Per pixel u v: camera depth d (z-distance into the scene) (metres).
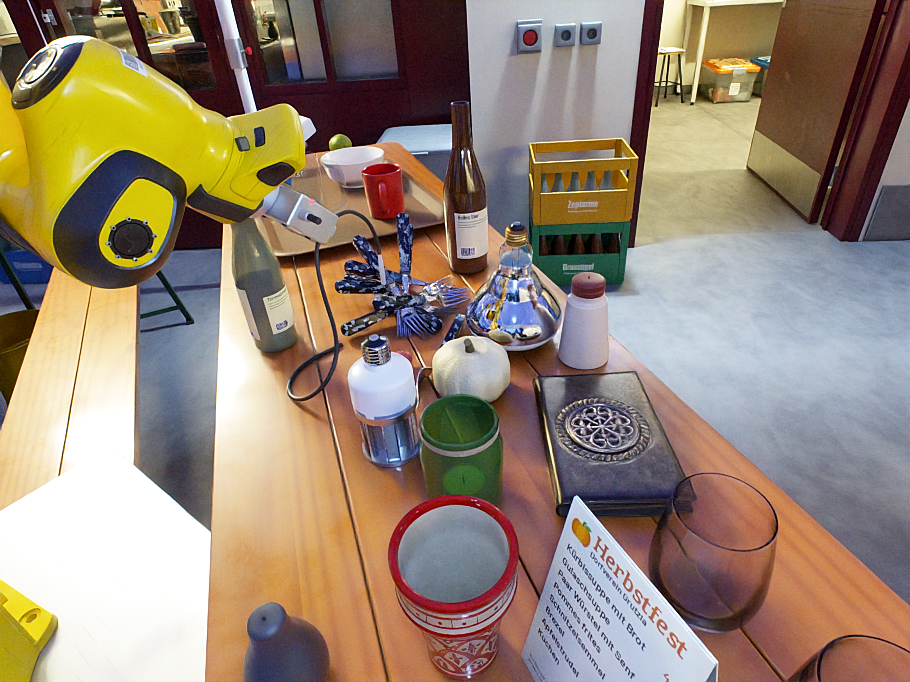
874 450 1.524
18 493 0.958
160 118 0.419
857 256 2.477
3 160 0.446
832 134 2.573
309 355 0.726
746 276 2.389
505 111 2.392
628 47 2.226
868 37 2.327
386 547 0.473
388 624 0.416
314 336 0.764
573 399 0.586
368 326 0.758
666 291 2.325
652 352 1.970
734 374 1.838
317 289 0.882
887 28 2.253
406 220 0.793
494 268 0.904
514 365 0.679
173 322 2.372
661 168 3.694
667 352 1.965
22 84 0.386
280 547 0.480
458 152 0.799
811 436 1.583
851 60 2.426
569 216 2.239
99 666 0.459
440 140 2.227
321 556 0.469
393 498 0.517
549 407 0.578
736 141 4.112
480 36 2.239
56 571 0.539
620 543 0.462
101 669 0.457
